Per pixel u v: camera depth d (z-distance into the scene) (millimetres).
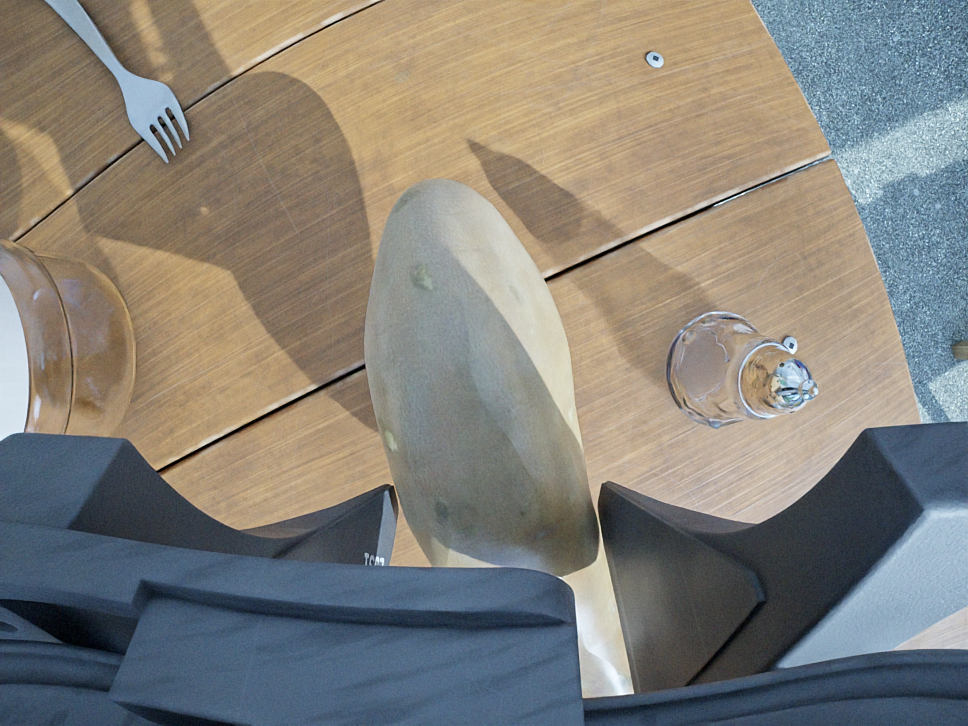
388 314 129
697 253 217
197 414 231
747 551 62
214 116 217
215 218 222
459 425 123
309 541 84
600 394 224
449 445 124
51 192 222
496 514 123
